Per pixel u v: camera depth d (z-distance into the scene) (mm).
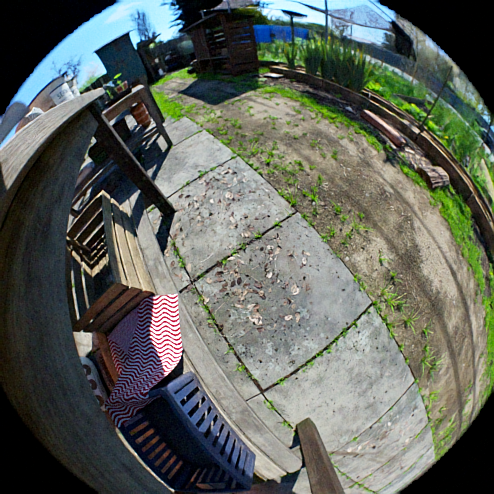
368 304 630
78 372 62
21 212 52
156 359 433
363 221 773
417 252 664
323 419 471
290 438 454
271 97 1387
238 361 631
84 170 928
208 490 127
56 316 71
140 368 414
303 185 890
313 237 774
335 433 423
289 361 603
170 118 1507
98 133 347
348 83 1245
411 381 428
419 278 616
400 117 1014
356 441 366
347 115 1160
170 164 1117
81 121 200
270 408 523
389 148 935
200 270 788
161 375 348
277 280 728
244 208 874
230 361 630
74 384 51
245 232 826
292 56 1374
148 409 367
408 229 716
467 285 483
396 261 672
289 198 871
